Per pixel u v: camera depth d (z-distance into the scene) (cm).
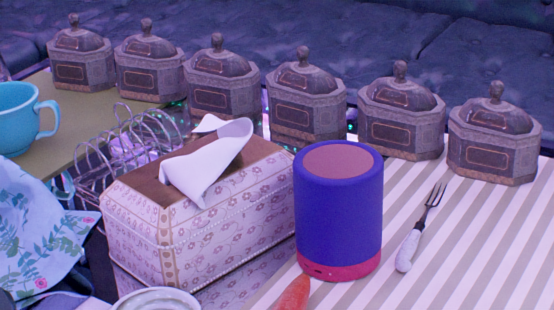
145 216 80.5
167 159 83.3
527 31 197.1
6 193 90.9
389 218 94.6
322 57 185.7
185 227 79.9
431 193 98.5
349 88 169.5
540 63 178.7
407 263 84.6
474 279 83.4
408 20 210.6
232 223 84.4
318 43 194.6
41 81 136.2
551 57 183.7
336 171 80.1
